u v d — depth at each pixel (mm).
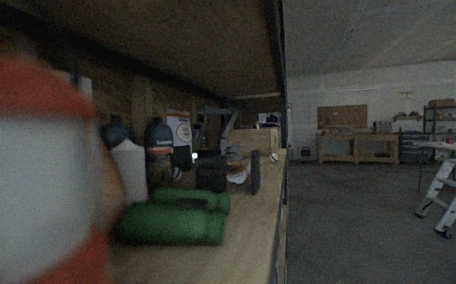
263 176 603
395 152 5037
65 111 100
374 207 2494
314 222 2170
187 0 378
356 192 3092
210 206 315
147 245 252
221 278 192
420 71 5177
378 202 2650
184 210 255
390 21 3045
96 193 136
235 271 201
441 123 5078
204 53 648
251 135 1057
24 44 423
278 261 817
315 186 3495
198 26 477
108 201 242
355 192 3094
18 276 85
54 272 96
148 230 240
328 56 4574
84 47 507
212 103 1571
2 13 354
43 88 91
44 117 97
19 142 87
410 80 5270
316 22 3061
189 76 919
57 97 96
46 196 94
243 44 587
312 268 1454
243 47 609
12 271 84
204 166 437
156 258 226
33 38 439
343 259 1536
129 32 493
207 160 435
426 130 5205
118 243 258
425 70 5136
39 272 93
